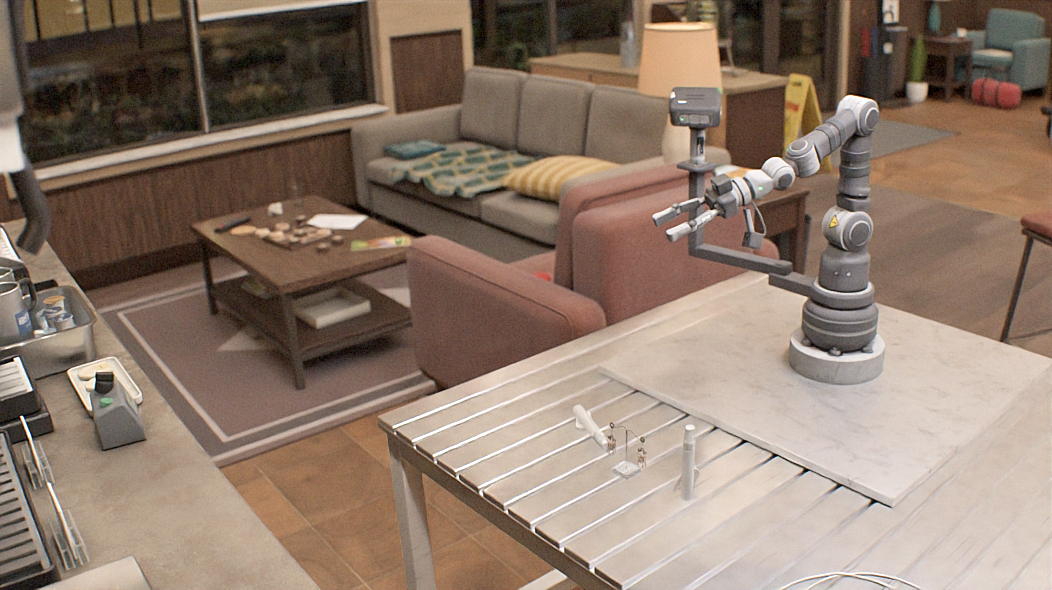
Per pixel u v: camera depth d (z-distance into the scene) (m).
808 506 1.234
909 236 4.540
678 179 2.546
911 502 1.215
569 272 2.446
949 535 1.155
